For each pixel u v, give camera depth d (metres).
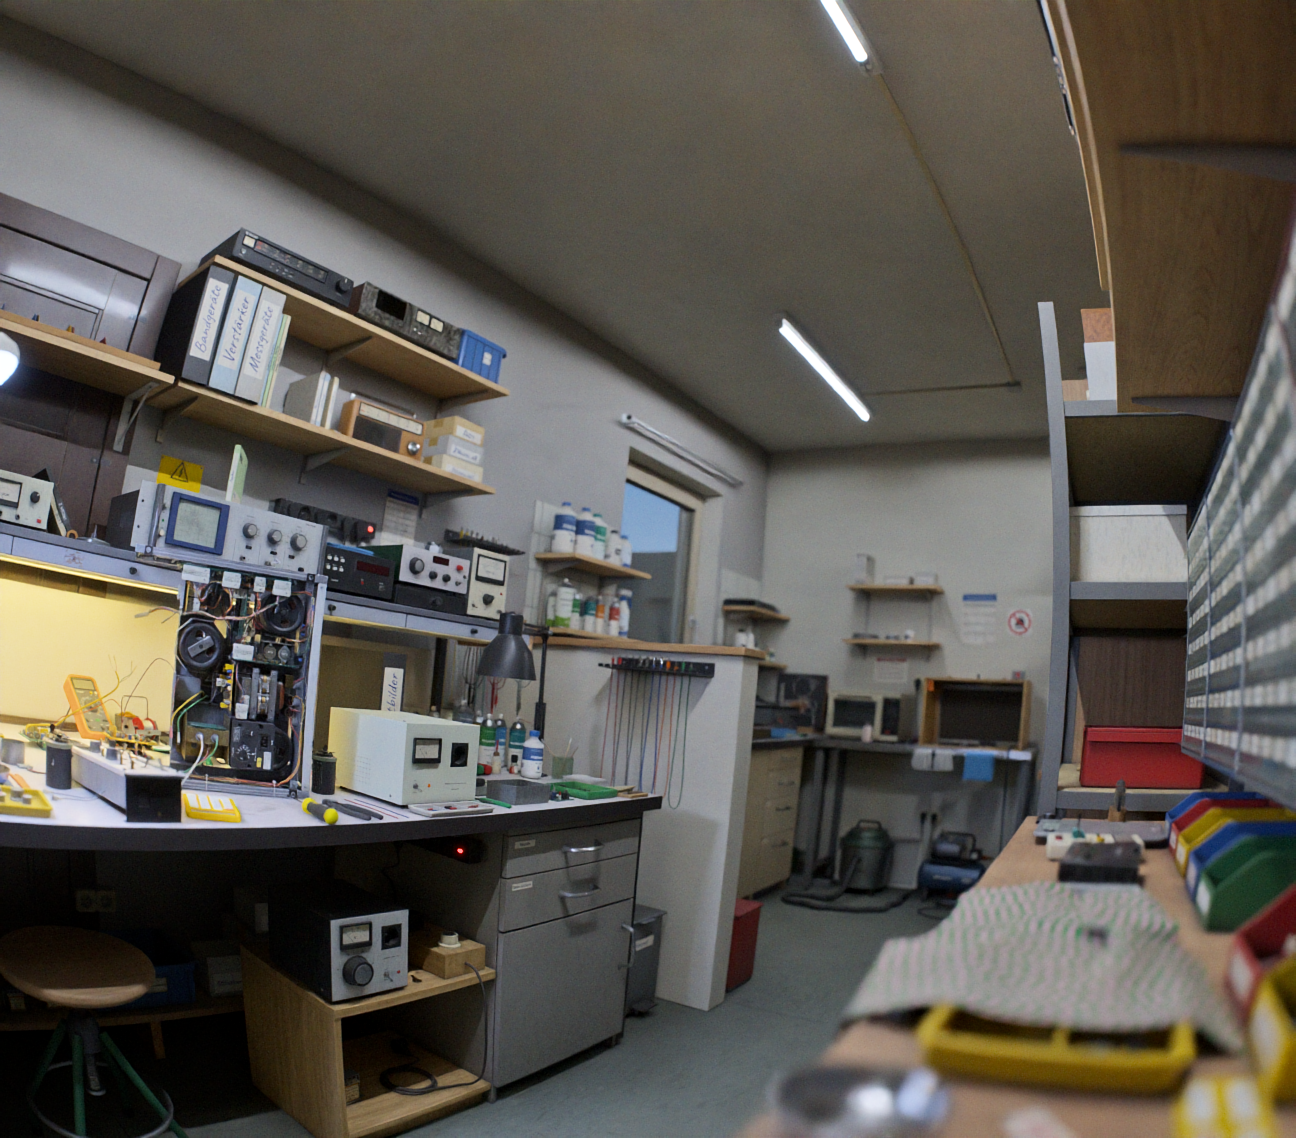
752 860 3.766
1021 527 4.298
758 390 4.188
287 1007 1.340
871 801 4.518
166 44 1.502
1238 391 1.111
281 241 2.182
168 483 1.916
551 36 1.691
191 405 1.835
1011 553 4.310
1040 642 4.138
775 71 1.775
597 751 2.775
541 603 3.300
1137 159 0.637
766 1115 0.304
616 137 2.146
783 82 1.817
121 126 1.600
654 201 2.498
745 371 3.946
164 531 1.478
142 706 1.768
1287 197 0.588
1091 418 1.461
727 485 4.754
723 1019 2.307
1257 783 0.547
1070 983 0.404
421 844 1.770
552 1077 1.793
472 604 2.330
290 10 1.487
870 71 1.633
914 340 3.336
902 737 4.208
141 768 1.005
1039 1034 0.368
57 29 1.271
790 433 4.842
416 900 1.811
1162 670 1.881
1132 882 0.669
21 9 1.119
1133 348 1.070
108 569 1.342
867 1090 0.302
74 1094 0.821
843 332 3.365
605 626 3.702
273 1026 1.365
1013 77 1.598
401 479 2.574
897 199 2.299
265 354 1.881
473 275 2.946
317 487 2.380
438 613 2.163
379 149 2.196
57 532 1.377
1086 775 1.358
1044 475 4.260
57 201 1.481
